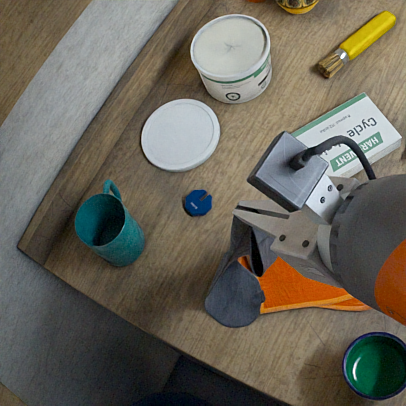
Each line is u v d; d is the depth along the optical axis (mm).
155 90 991
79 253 855
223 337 799
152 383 1508
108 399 1262
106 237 862
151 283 835
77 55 795
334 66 982
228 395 1597
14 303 818
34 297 873
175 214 886
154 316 812
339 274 435
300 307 809
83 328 1065
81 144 864
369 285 392
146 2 911
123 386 1328
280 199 425
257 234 633
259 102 975
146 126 948
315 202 435
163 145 933
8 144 710
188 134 942
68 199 862
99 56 848
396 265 360
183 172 918
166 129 947
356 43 995
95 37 820
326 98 977
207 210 882
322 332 802
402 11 1062
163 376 1573
